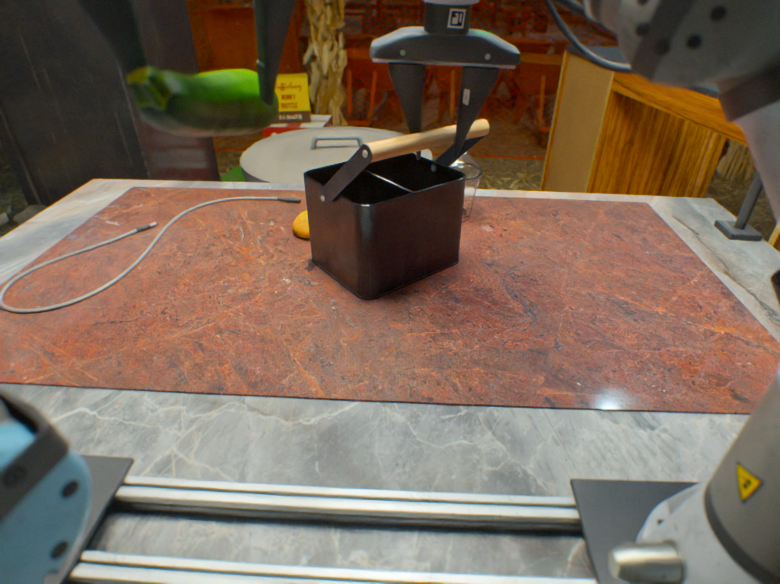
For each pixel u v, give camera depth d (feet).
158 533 1.246
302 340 1.909
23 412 0.758
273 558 1.201
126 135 5.045
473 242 2.634
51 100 4.852
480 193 3.254
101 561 1.116
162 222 2.778
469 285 2.269
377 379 1.734
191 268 2.353
